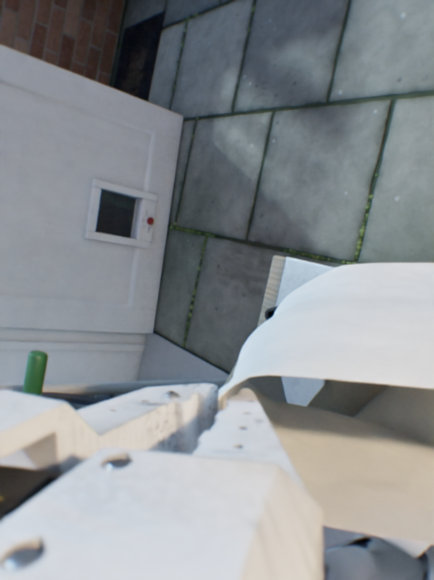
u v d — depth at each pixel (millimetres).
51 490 60
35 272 1731
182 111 2070
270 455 83
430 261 1152
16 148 1645
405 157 1230
